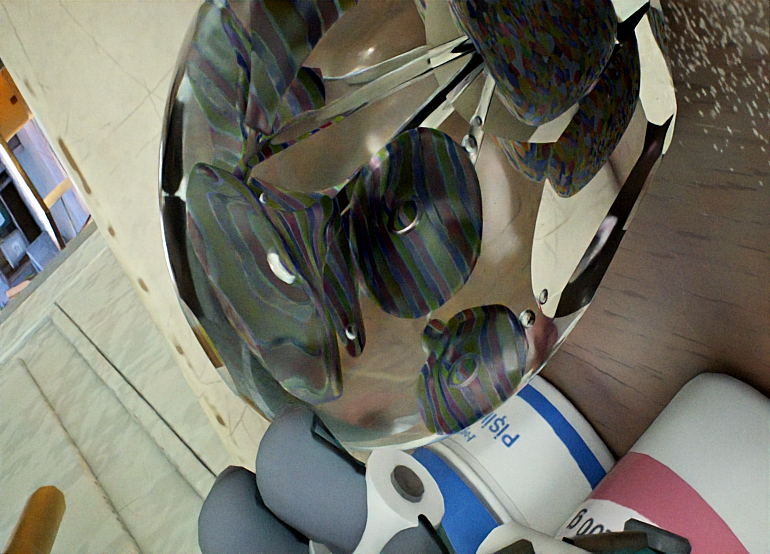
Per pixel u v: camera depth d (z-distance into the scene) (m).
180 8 0.392
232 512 0.147
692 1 0.220
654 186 0.266
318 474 0.140
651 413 0.329
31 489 0.926
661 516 0.260
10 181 16.893
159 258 0.397
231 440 0.413
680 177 0.255
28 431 1.035
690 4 0.221
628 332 0.315
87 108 0.385
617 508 0.267
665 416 0.281
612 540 0.127
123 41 0.387
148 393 0.903
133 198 0.392
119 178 0.390
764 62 0.212
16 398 1.131
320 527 0.141
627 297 0.305
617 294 0.309
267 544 0.147
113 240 0.393
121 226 0.392
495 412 0.378
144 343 0.994
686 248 0.268
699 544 0.255
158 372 0.922
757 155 0.228
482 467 0.367
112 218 0.391
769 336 0.258
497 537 0.123
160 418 0.856
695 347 0.288
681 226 0.265
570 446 0.366
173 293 0.400
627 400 0.338
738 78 0.221
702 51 0.226
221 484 0.150
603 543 0.126
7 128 10.810
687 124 0.242
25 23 0.375
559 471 0.363
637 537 0.130
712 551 0.255
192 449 0.781
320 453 0.141
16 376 1.187
